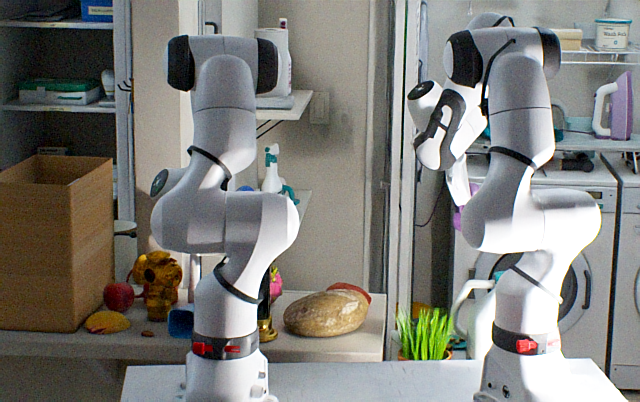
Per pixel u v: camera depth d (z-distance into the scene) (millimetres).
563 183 4634
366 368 2373
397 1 3919
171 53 2223
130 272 2853
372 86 4279
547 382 2128
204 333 2129
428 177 5422
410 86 3977
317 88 4313
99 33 5141
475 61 2214
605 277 4707
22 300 2657
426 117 2683
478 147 5374
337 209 4406
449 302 5107
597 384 2314
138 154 2920
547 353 2162
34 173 2903
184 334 2657
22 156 4981
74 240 2632
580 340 4771
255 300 2127
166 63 2235
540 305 2156
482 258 4695
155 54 2862
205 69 2152
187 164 3003
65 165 2899
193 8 3021
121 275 3199
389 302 4147
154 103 2889
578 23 5222
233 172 2144
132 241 3205
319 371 2354
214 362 2110
